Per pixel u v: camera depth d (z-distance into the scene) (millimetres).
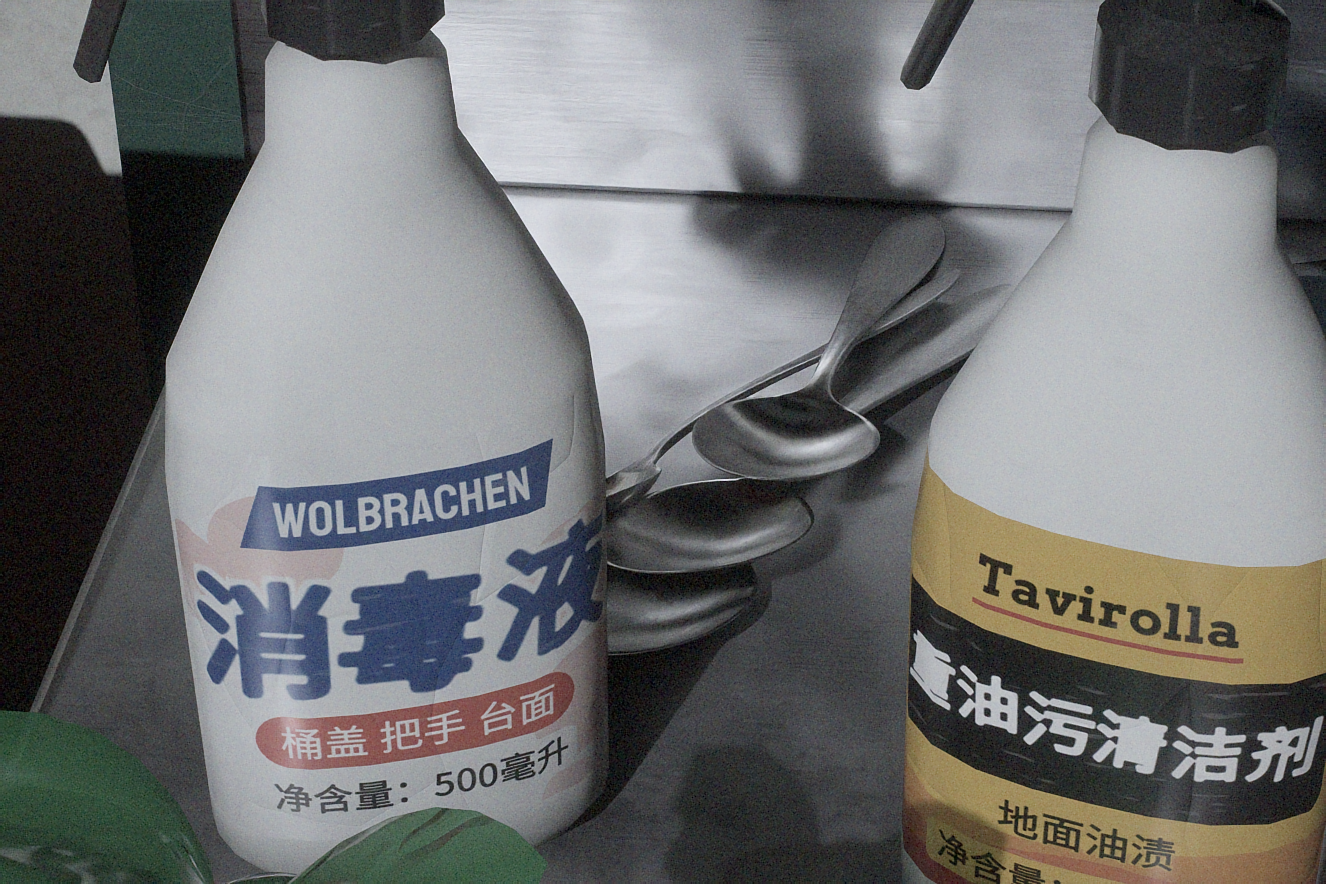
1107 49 561
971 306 887
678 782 729
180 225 991
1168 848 639
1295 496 590
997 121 919
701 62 918
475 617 660
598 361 873
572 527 660
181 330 640
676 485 801
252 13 924
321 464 630
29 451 1095
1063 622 615
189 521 645
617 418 851
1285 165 917
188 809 723
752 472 780
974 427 609
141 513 817
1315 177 918
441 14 601
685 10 908
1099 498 598
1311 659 609
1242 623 603
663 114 929
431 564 648
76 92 1007
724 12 907
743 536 791
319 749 672
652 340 882
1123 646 612
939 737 651
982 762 646
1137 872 645
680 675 761
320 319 615
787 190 940
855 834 714
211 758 689
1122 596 607
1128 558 602
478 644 664
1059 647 619
